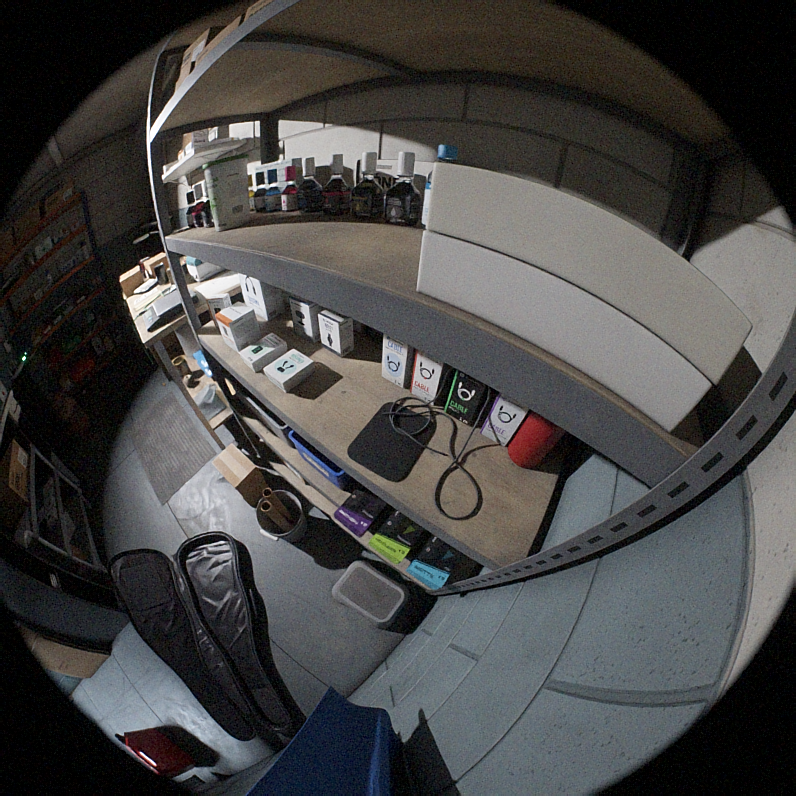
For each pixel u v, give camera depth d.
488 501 0.461
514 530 0.424
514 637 0.262
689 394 0.098
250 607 0.838
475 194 0.121
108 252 1.379
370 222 0.361
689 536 0.106
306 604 0.924
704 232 0.148
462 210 0.133
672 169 0.137
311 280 0.241
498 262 0.143
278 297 0.777
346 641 0.834
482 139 0.324
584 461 0.455
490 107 0.261
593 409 0.147
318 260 0.237
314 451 0.908
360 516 0.729
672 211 0.190
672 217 0.198
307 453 0.761
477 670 0.260
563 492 0.478
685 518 0.122
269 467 1.342
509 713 0.129
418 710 0.261
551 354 0.158
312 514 1.204
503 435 0.522
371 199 0.345
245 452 1.384
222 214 0.352
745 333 0.051
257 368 0.636
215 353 0.691
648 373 0.115
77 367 1.535
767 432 0.051
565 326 0.140
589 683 0.092
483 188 0.116
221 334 0.746
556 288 0.130
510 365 0.172
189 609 0.744
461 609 0.567
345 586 0.840
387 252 0.258
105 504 0.984
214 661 0.610
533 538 0.413
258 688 0.599
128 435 1.338
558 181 0.309
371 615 0.776
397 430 0.543
